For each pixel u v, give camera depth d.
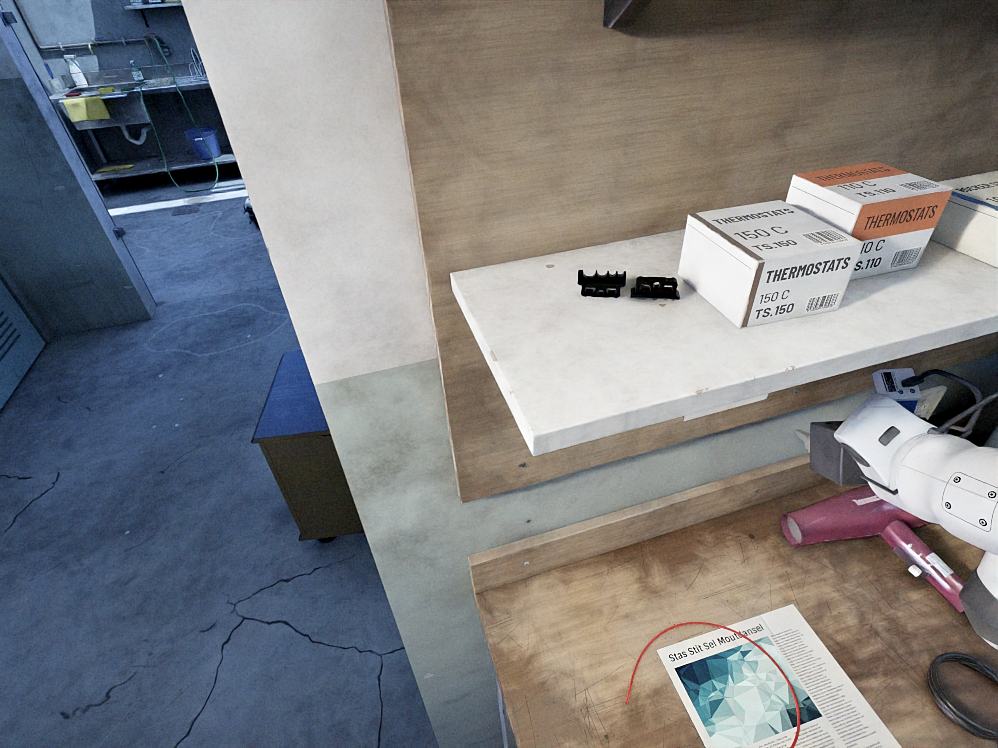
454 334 0.495
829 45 0.439
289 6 0.335
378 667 1.532
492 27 0.359
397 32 0.345
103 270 2.960
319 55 0.354
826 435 0.614
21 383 2.730
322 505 1.691
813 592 0.746
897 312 0.373
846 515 0.769
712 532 0.830
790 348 0.346
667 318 0.382
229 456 2.237
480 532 0.716
